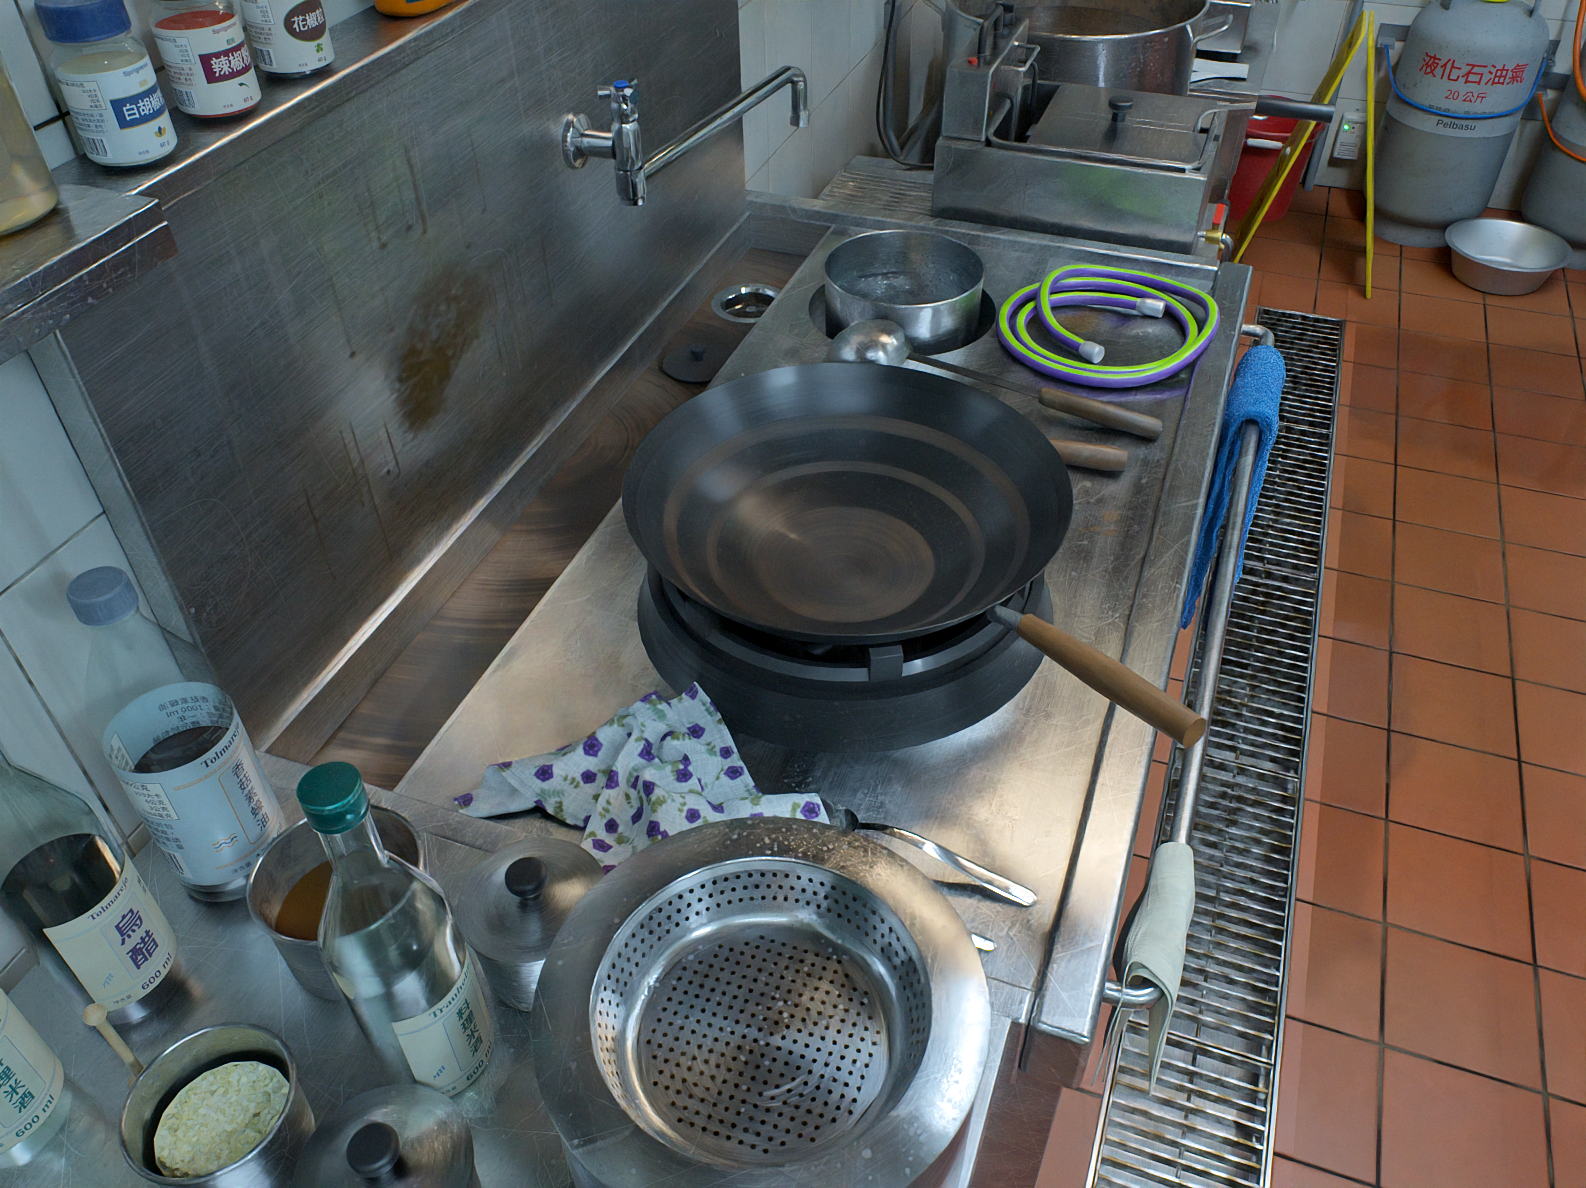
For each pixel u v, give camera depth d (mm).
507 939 801
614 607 1203
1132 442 1400
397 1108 719
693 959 739
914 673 1049
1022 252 1743
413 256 1121
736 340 1680
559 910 814
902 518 1229
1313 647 2240
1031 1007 868
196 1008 847
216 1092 759
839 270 1659
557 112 1295
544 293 1352
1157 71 2159
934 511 1220
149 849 946
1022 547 1118
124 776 816
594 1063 647
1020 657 1110
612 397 1553
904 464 1251
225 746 835
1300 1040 1680
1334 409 2817
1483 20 3021
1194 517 1267
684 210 1643
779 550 1205
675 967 735
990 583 1105
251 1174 716
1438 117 3147
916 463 1248
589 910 716
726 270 1812
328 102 920
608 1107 629
